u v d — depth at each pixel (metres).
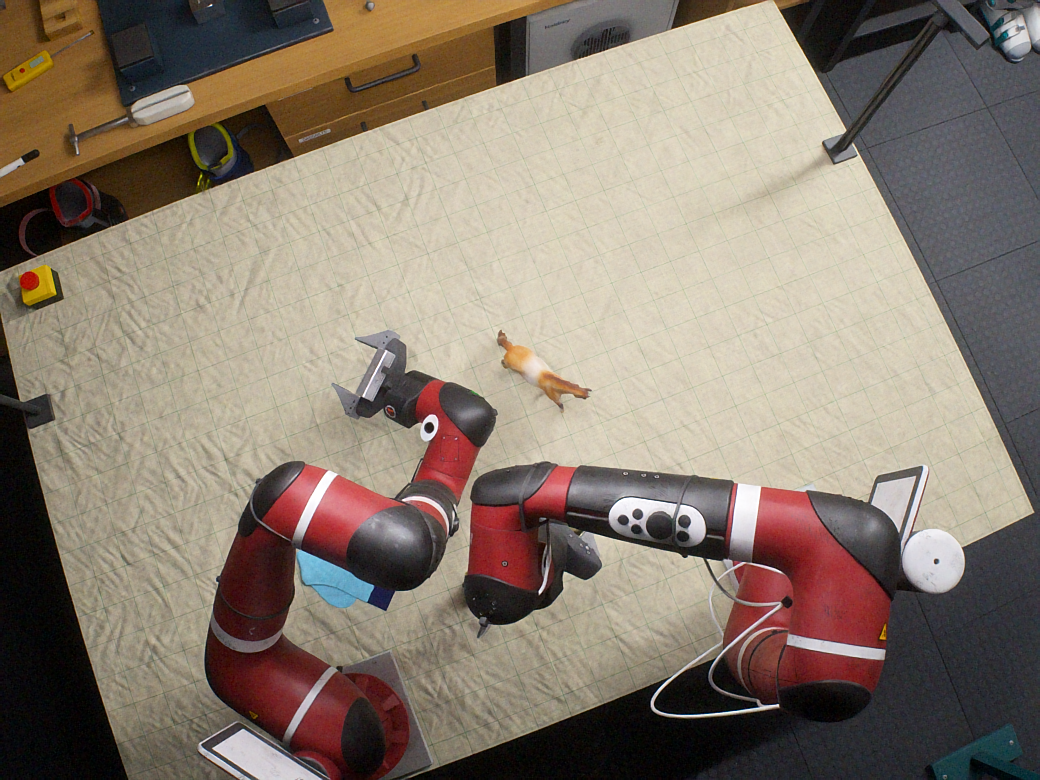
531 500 0.959
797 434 1.644
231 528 1.611
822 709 0.820
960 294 2.525
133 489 1.629
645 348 1.685
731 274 1.718
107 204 2.296
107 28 1.719
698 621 1.566
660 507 0.908
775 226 1.741
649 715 2.263
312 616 1.573
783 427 1.647
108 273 1.730
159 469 1.637
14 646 2.308
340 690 1.192
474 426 1.359
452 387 1.396
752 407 1.657
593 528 0.943
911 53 1.403
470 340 1.691
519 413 1.658
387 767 1.483
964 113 2.666
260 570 1.027
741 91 1.812
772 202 1.753
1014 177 2.614
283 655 1.196
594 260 1.727
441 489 1.233
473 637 1.563
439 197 1.760
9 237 2.151
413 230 1.744
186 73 1.690
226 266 1.731
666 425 1.650
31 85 1.709
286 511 0.963
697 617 1.568
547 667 1.550
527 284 1.716
